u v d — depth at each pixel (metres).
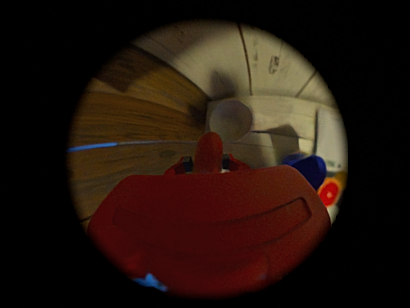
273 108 0.177
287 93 0.139
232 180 0.052
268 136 0.209
